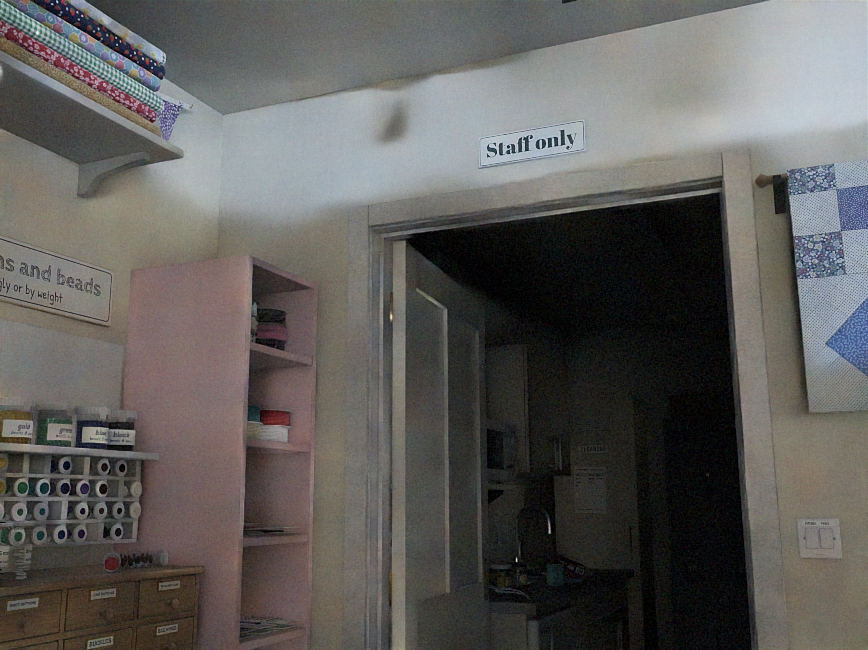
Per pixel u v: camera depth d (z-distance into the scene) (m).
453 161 2.499
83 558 2.178
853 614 1.914
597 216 3.898
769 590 1.973
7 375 2.004
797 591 1.965
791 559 1.981
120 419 2.169
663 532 6.028
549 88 2.422
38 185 2.146
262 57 2.494
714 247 4.384
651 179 2.247
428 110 2.562
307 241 2.647
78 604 1.761
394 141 2.589
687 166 2.216
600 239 4.240
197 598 2.089
